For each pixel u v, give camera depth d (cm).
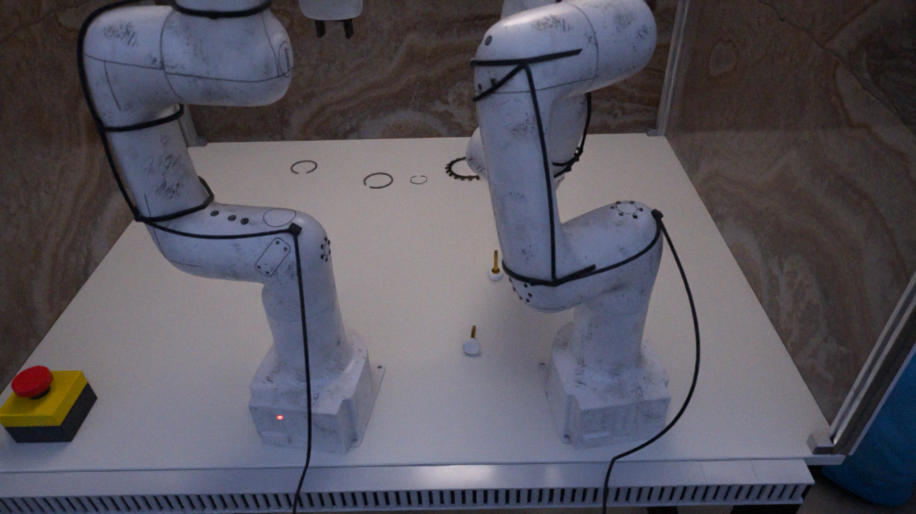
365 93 128.6
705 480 68.2
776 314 85.7
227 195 117.6
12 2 83.3
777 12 83.7
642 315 65.7
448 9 118.4
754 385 78.3
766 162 87.7
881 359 60.7
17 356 82.9
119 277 98.4
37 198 87.3
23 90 85.0
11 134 82.6
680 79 122.9
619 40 51.2
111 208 105.1
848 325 69.2
